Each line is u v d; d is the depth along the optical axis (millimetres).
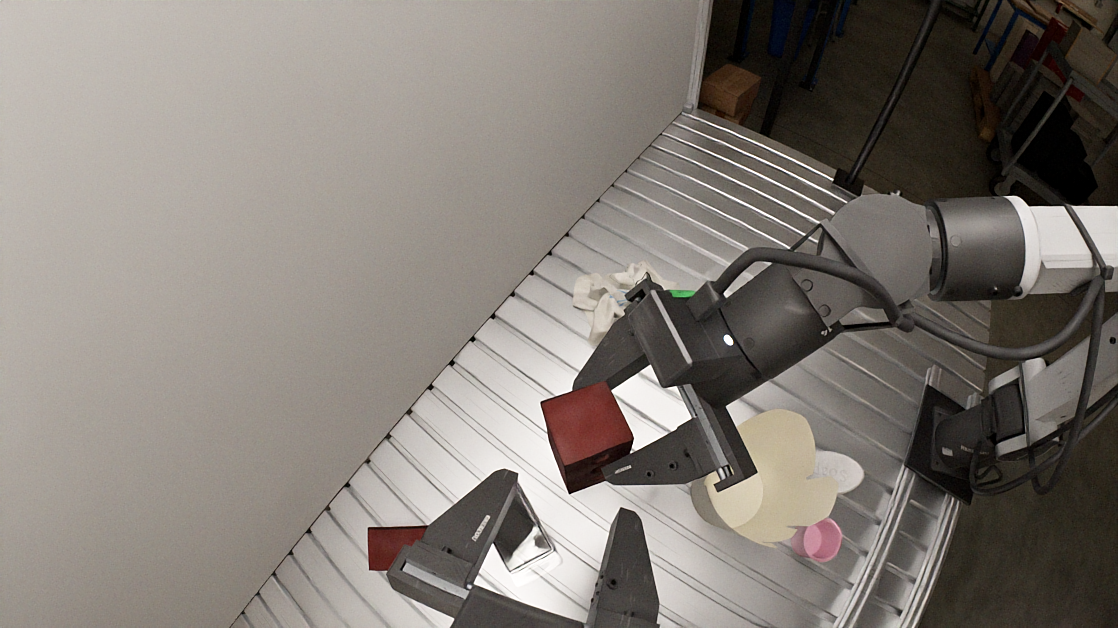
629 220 658
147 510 224
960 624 742
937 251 162
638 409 503
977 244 145
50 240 119
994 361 1175
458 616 109
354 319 367
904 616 318
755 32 2543
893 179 1703
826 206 648
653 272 568
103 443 179
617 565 205
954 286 159
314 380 355
